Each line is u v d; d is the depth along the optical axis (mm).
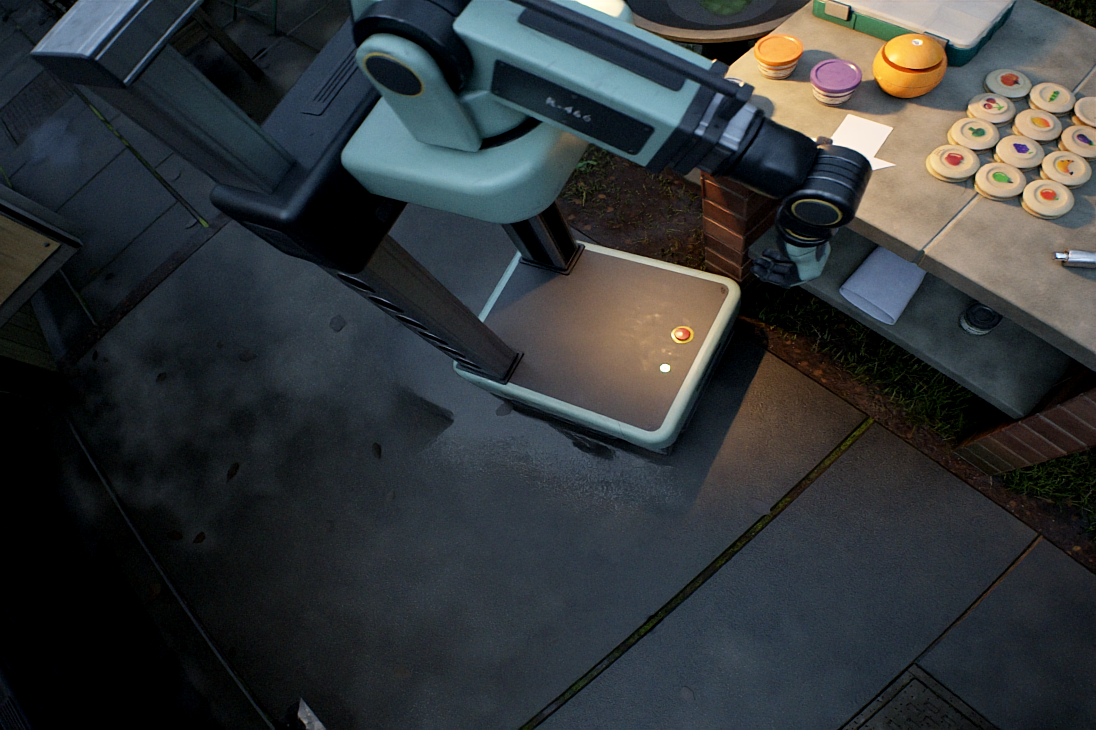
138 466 1989
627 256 1508
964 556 1320
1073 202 751
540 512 1603
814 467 1475
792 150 555
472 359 1322
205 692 1652
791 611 1376
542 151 640
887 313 1144
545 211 1304
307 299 2048
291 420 1896
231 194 718
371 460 1779
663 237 1797
